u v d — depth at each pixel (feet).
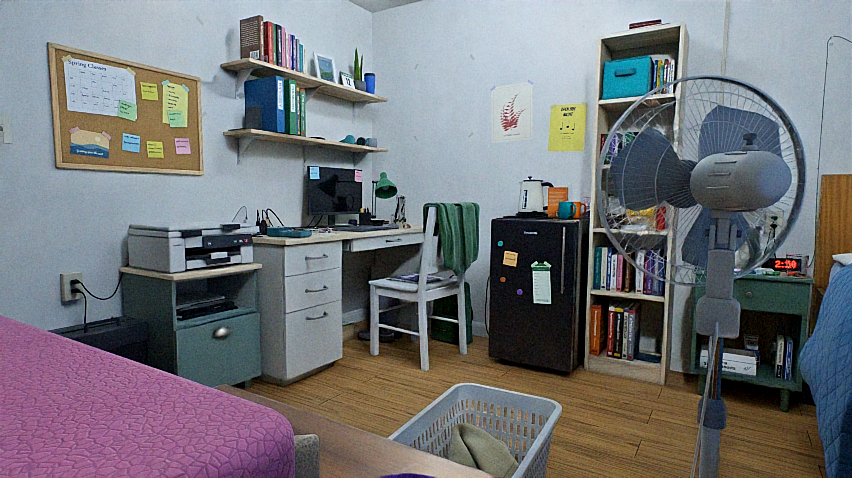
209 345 7.175
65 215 6.805
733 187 2.813
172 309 6.733
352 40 11.548
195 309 7.351
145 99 7.582
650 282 8.392
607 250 8.752
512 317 8.889
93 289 7.152
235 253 7.759
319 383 8.184
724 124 3.365
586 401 7.555
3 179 6.221
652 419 6.968
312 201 10.098
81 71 6.835
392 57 11.861
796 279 6.894
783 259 7.476
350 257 11.568
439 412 5.353
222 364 7.379
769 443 6.336
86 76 6.889
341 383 8.190
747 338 8.132
